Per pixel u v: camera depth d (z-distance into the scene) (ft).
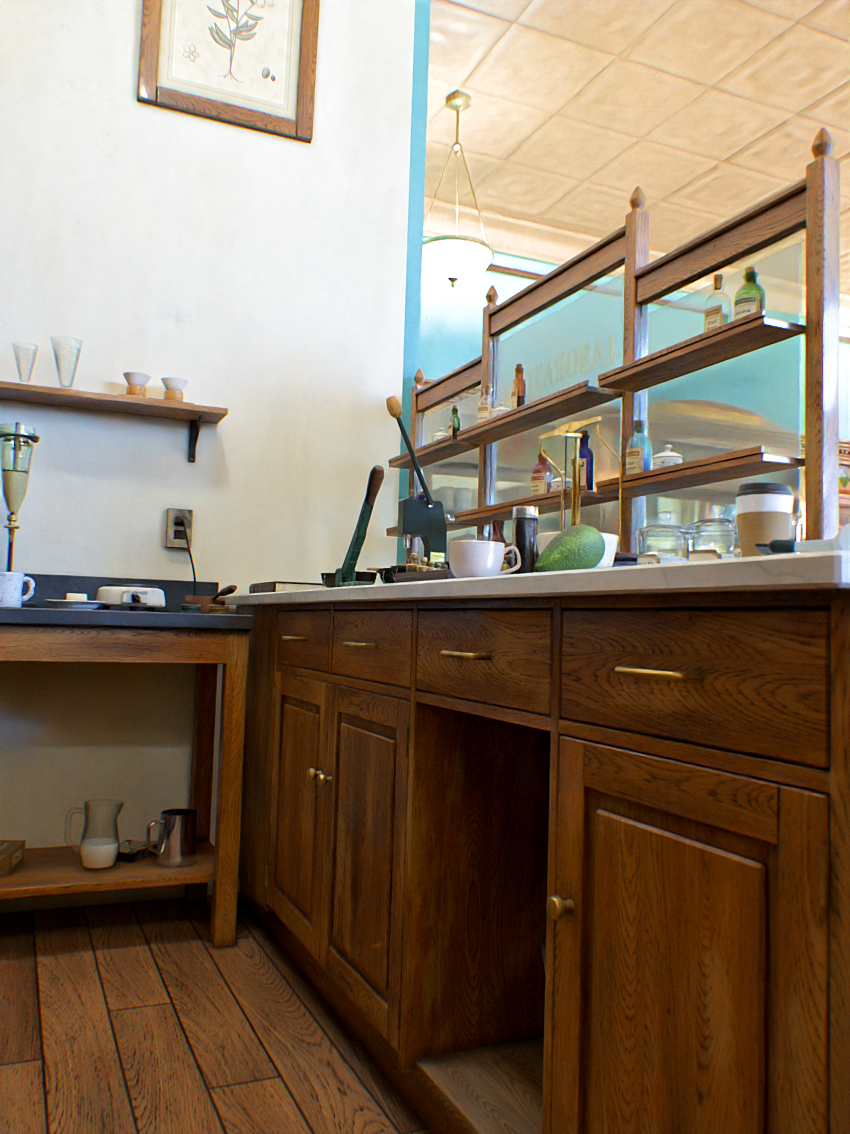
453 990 5.271
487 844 5.401
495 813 5.431
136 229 9.436
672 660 3.238
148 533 9.338
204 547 9.555
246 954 7.765
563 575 3.697
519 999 5.435
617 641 3.537
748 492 3.603
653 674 3.140
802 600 2.724
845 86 16.498
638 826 3.375
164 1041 6.130
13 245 8.963
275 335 9.966
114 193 9.366
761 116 17.576
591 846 3.674
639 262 6.736
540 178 20.240
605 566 4.803
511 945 5.431
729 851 2.980
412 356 10.602
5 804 8.699
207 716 9.216
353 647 6.247
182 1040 6.152
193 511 9.528
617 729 3.548
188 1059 5.891
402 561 10.430
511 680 4.264
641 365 6.088
